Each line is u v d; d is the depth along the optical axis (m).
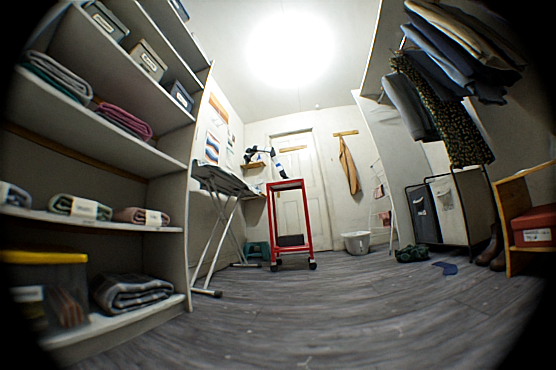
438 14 0.284
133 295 0.357
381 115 1.397
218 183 1.329
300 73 1.813
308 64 1.676
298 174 2.365
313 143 2.457
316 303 0.603
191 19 0.957
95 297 0.275
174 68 0.722
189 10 0.863
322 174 2.198
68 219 0.204
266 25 1.165
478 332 0.120
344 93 2.166
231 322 0.478
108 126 0.336
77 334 0.120
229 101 2.192
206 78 0.974
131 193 0.683
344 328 0.379
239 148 2.437
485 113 0.465
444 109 0.613
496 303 0.149
